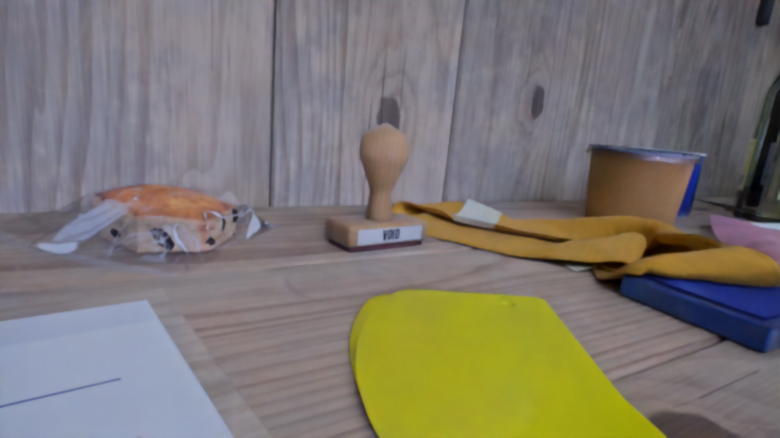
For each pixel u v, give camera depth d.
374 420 0.125
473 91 0.495
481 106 0.506
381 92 0.439
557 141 0.583
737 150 0.837
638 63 0.628
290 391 0.139
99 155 0.335
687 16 0.658
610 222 0.357
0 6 0.288
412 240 0.309
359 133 0.438
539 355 0.168
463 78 0.484
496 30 0.490
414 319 0.188
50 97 0.312
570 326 0.206
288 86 0.392
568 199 0.624
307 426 0.125
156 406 0.119
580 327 0.206
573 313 0.221
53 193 0.326
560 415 0.133
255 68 0.375
